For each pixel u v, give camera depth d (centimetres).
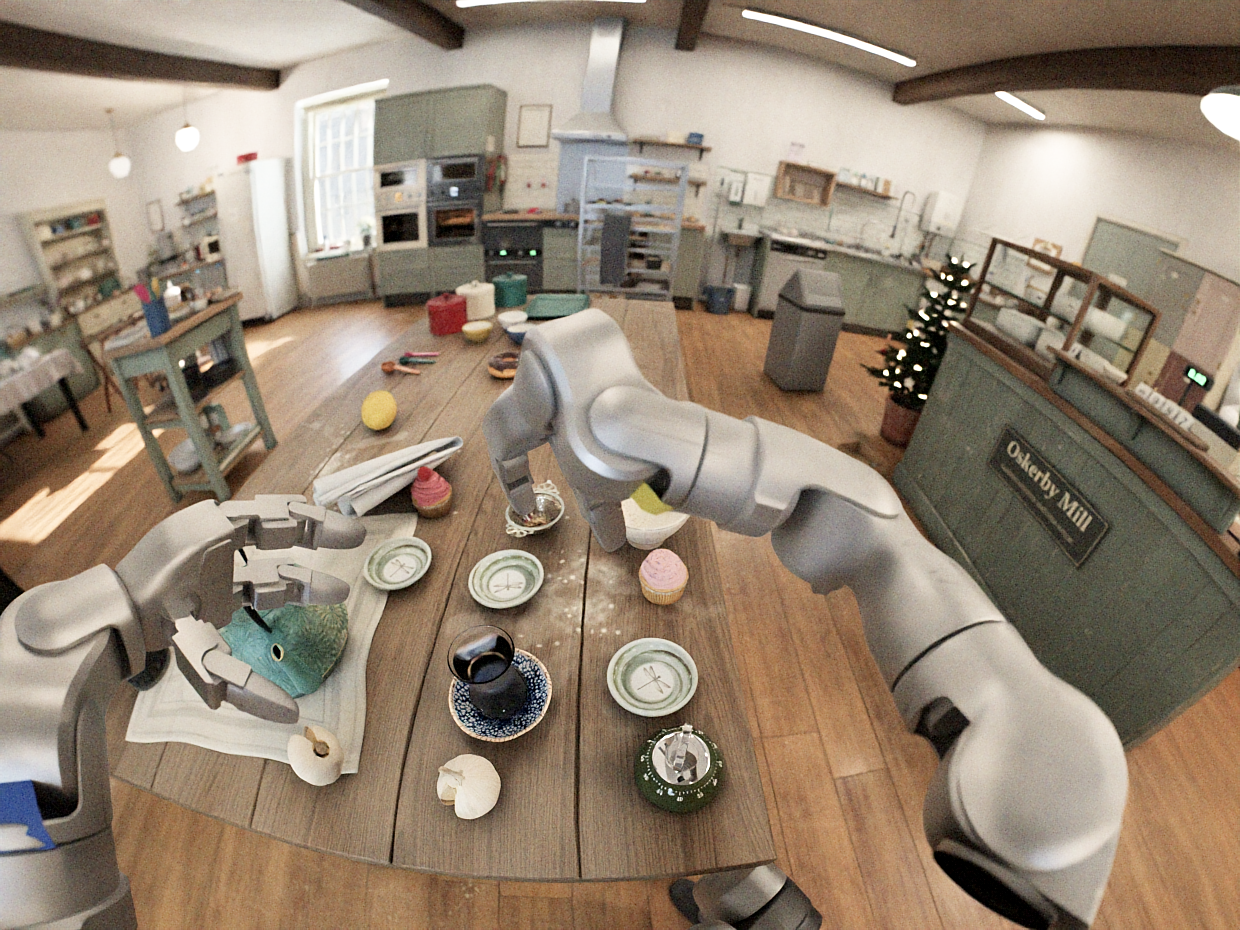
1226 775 118.5
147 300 67.3
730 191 408.9
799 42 290.5
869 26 225.2
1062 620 135.8
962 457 191.4
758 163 397.0
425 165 281.2
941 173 422.6
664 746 38.3
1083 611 127.4
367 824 27.7
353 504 49.8
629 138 356.8
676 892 84.9
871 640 21.4
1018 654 16.8
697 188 403.8
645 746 39.0
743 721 45.9
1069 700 14.2
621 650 47.3
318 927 50.4
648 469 21.1
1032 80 193.2
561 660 47.1
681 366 116.0
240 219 225.8
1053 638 138.9
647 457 20.6
